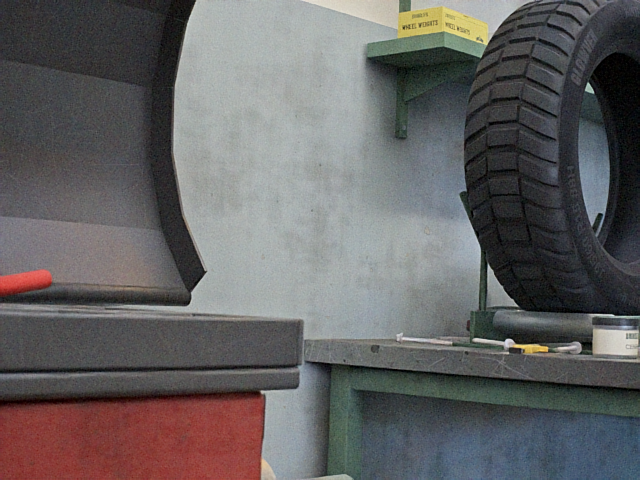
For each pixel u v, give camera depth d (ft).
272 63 6.644
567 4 6.296
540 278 6.193
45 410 2.607
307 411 6.820
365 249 7.217
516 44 6.208
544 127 5.858
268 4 6.625
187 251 5.538
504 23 6.430
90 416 2.699
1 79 5.175
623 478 9.657
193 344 2.851
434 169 7.741
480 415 8.102
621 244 7.456
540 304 6.376
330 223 6.985
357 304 7.156
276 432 6.630
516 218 6.052
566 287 6.136
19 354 2.485
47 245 5.094
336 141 7.034
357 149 7.173
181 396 2.914
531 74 5.980
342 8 7.090
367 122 7.246
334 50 7.031
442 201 7.800
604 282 6.152
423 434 7.625
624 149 7.574
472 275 8.043
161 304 5.412
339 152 7.052
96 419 2.711
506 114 6.011
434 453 7.712
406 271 7.510
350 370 6.675
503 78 6.116
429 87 7.303
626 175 7.577
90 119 5.532
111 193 5.527
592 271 6.072
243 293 6.457
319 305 6.906
